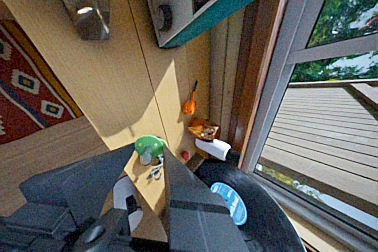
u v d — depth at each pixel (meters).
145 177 0.252
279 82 0.286
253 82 0.229
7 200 0.584
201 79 0.313
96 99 0.143
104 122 0.158
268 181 0.443
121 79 0.159
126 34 0.148
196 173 0.359
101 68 0.138
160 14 0.125
